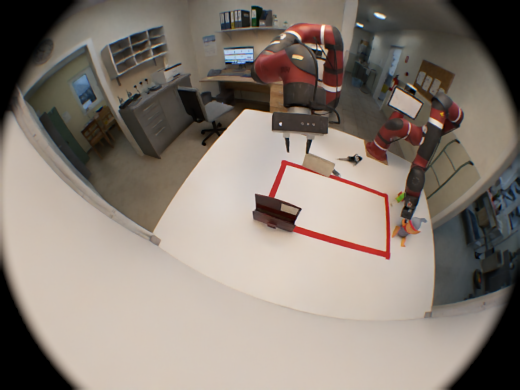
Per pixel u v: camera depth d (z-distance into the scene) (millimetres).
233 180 843
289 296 537
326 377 59
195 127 2353
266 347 116
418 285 466
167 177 1775
